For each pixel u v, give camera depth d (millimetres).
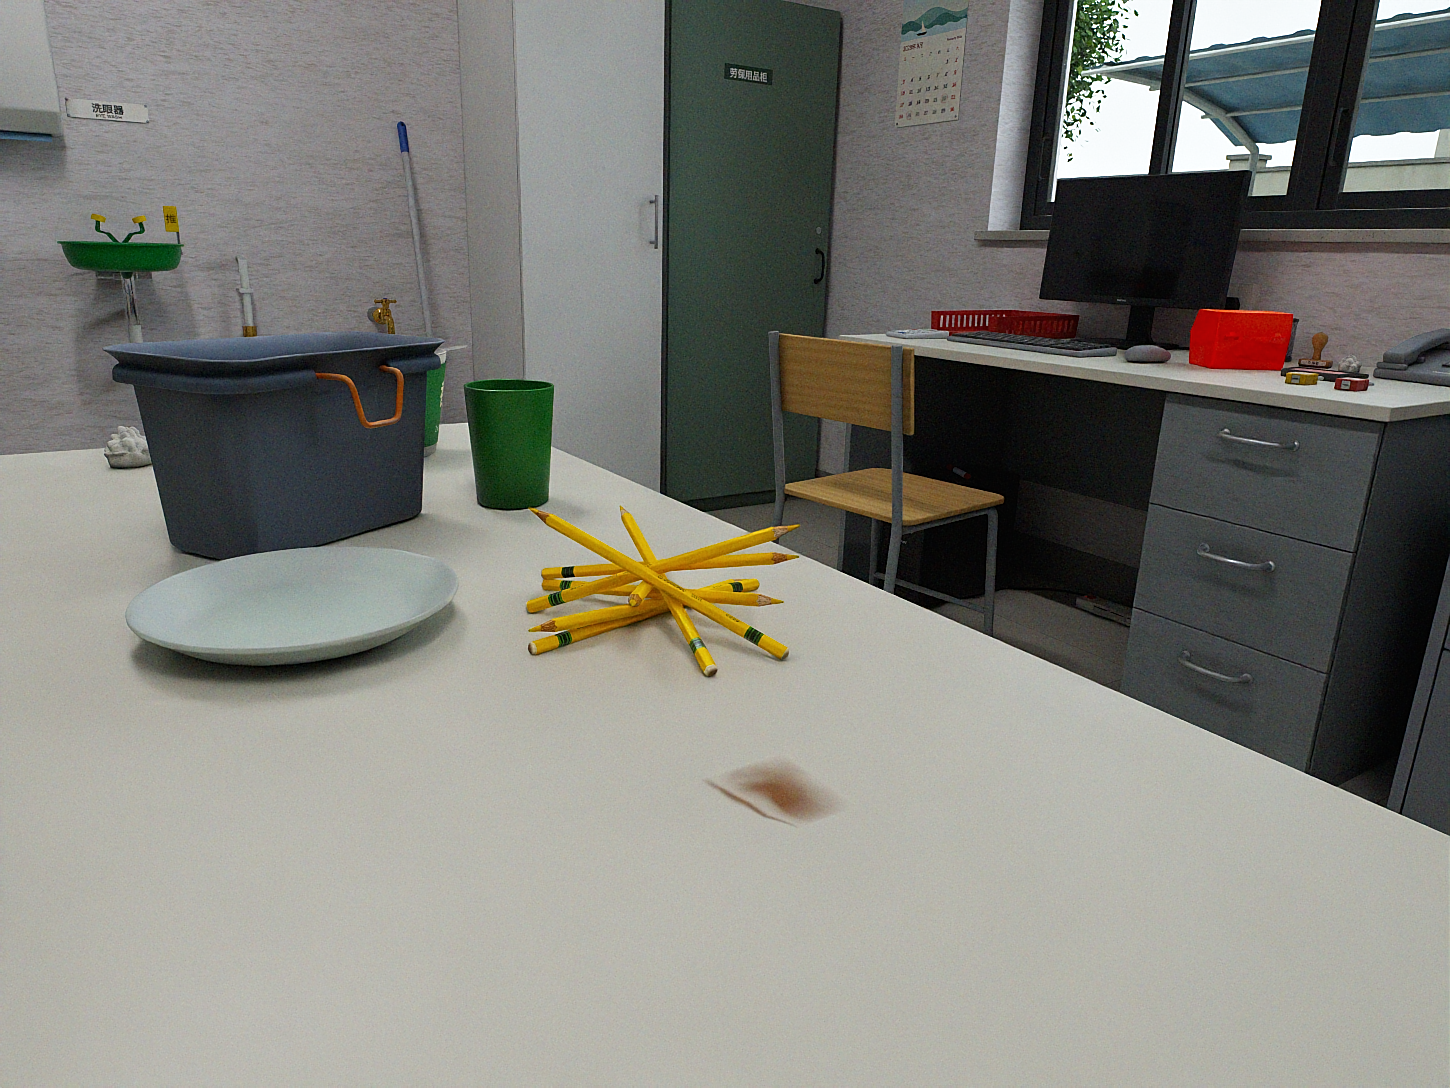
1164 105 2722
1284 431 1743
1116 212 2537
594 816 379
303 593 590
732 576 664
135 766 405
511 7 2842
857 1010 285
